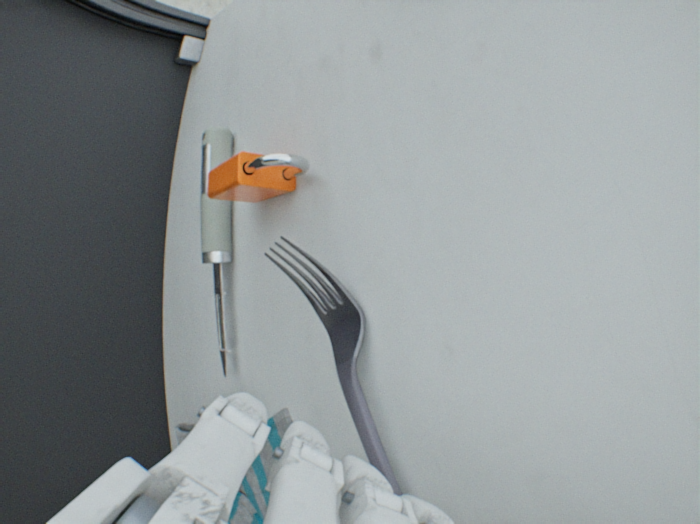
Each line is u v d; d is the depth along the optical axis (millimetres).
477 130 126
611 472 88
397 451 158
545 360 109
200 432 59
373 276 168
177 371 419
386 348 163
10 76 271
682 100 75
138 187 390
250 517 263
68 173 325
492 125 121
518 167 115
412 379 152
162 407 485
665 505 79
